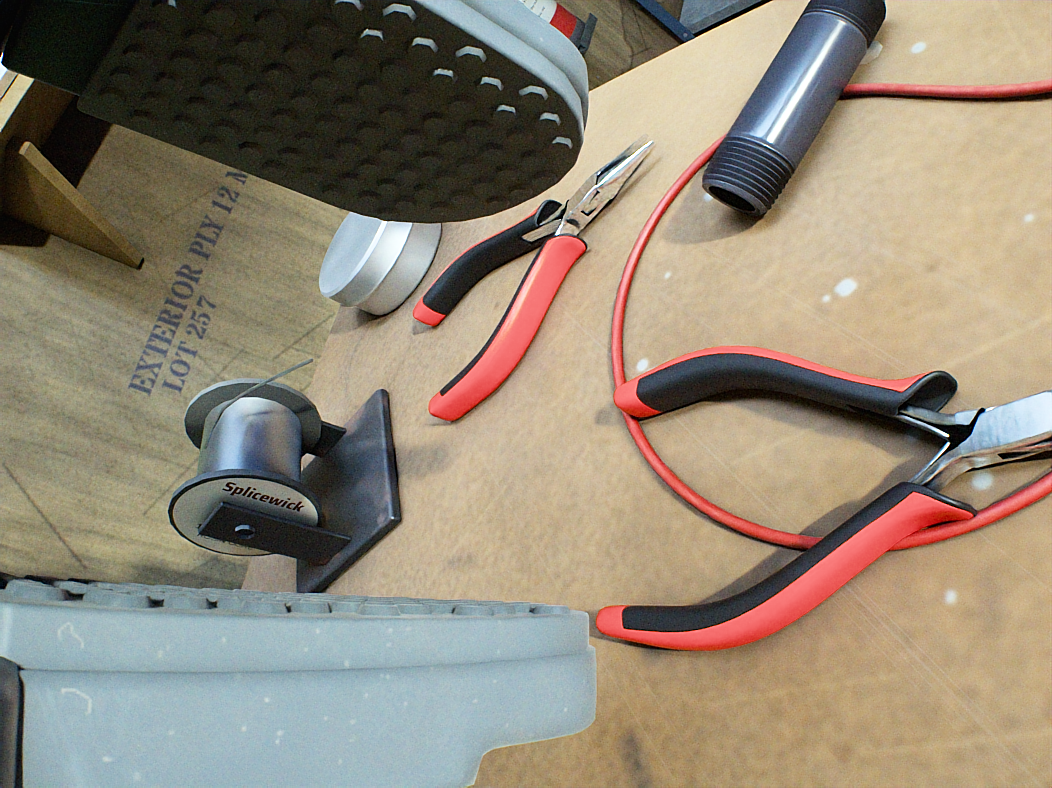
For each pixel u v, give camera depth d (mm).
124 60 64
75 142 926
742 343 180
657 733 151
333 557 292
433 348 311
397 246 335
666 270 214
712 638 138
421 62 66
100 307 939
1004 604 109
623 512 188
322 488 328
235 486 256
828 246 170
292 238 1128
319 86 69
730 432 172
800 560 130
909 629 120
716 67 236
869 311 155
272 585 345
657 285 215
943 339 138
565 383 230
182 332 1010
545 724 50
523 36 67
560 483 212
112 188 958
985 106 148
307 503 271
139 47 62
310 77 68
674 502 177
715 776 136
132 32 60
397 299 351
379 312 363
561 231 251
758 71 217
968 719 105
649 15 1760
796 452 156
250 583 369
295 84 69
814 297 168
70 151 922
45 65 67
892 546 127
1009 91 141
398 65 66
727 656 147
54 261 903
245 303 1073
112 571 916
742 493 162
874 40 183
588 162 275
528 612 60
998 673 105
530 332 251
